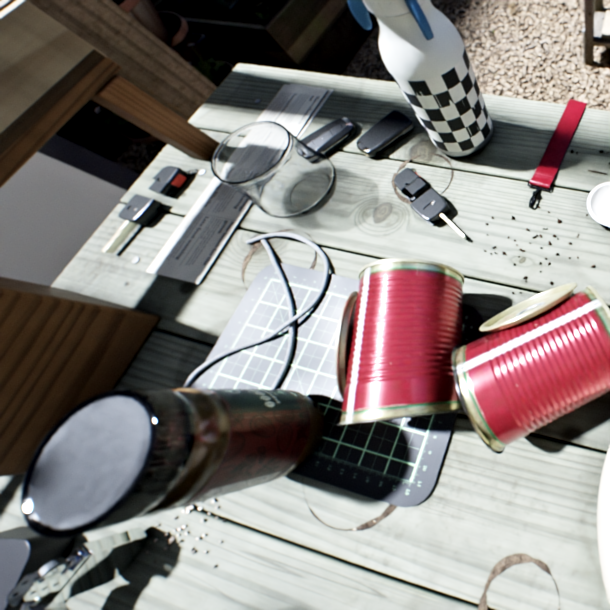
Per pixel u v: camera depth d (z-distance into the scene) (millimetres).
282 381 292
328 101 425
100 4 375
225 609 234
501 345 225
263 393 237
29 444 249
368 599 235
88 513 150
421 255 339
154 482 160
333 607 234
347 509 257
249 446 206
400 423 277
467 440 275
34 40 260
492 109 411
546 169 372
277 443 226
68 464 158
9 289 229
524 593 236
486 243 342
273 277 330
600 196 348
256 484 226
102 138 1333
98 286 334
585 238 342
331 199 367
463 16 1693
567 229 346
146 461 157
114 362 290
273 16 1219
